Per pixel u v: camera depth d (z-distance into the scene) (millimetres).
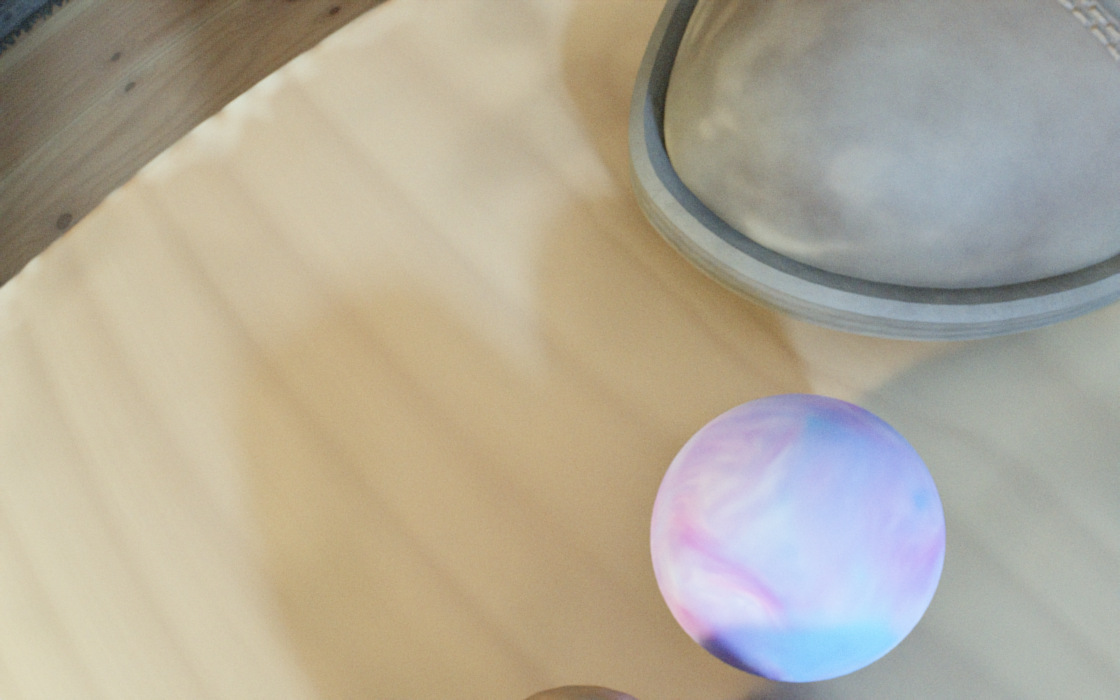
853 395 148
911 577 106
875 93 127
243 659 115
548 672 123
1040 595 138
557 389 141
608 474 137
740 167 130
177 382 131
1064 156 133
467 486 133
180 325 135
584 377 143
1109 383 155
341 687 116
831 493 104
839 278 137
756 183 130
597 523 133
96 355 130
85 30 985
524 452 136
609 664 125
